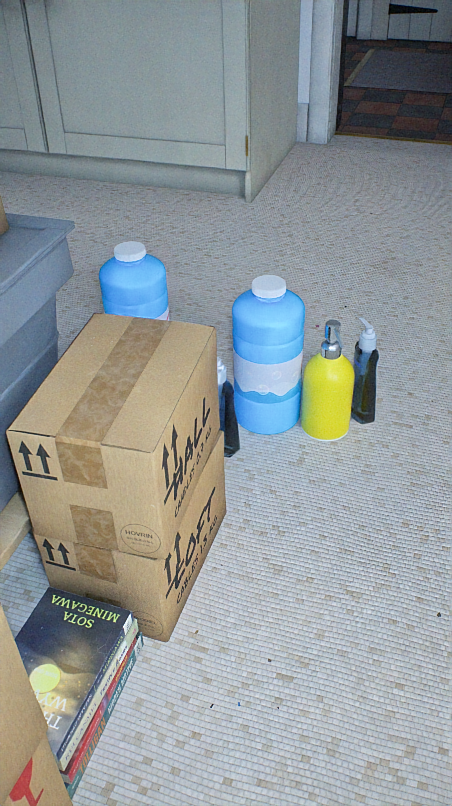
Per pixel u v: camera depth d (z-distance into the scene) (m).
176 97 1.810
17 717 0.515
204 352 0.832
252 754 0.780
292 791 0.748
